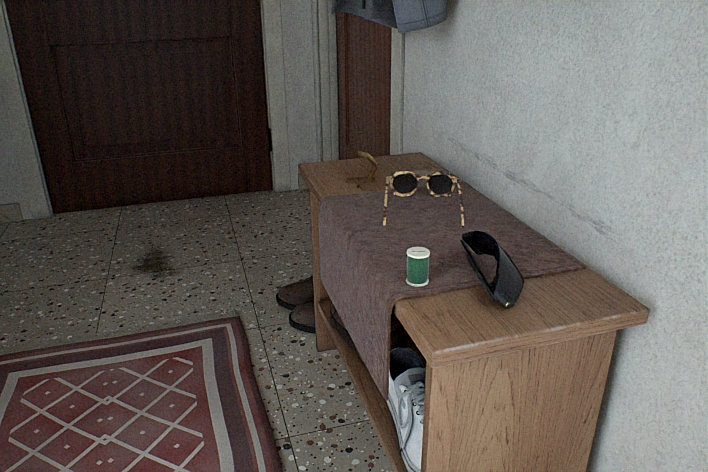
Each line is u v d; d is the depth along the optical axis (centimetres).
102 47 199.9
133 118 211.2
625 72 68.0
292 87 223.1
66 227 205.9
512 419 71.3
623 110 69.2
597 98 73.4
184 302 156.8
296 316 142.2
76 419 113.9
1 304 156.5
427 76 123.6
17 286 165.9
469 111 107.4
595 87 73.4
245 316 150.0
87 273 173.0
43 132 203.7
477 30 100.5
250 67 215.7
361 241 83.4
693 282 62.2
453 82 112.1
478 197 99.7
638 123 67.1
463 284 71.6
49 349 135.2
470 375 66.2
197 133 220.1
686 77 59.6
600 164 74.5
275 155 230.7
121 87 205.9
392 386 92.9
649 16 63.2
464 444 70.6
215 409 116.1
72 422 113.1
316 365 130.7
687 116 60.2
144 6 197.3
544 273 74.0
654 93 64.1
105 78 203.2
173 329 142.8
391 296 69.6
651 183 66.4
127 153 216.5
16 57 192.0
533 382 69.8
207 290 162.8
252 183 233.8
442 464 70.9
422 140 130.8
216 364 129.7
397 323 121.1
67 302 157.3
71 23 192.9
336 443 108.5
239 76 215.8
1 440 108.1
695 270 61.8
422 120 129.3
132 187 220.6
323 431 111.4
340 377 126.6
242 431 110.2
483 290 70.9
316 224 122.0
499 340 61.4
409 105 135.6
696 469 64.8
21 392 121.2
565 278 73.4
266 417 113.7
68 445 107.4
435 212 93.5
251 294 160.5
